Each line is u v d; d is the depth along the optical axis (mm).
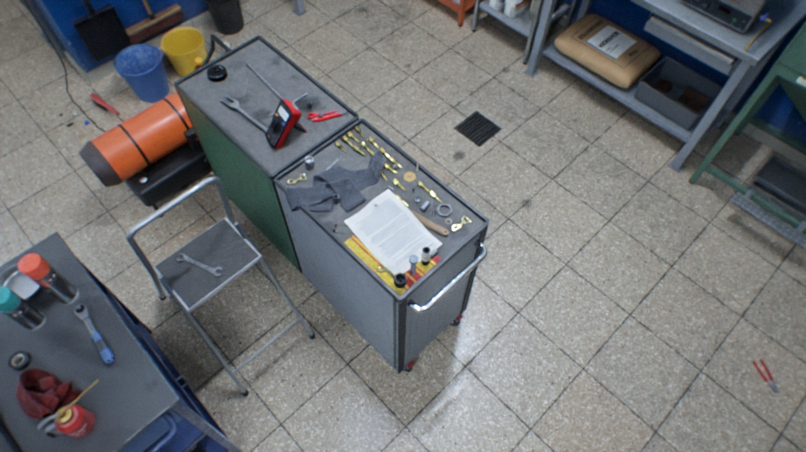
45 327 1786
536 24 3527
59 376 1701
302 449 2452
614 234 3064
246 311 2804
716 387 2611
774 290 2885
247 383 2608
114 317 1806
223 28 3889
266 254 2982
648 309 2823
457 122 3505
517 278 2914
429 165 3317
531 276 2921
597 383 2618
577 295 2863
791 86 2536
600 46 3435
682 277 2923
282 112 2102
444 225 1985
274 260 2963
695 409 2556
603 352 2700
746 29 2607
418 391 2592
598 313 2810
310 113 2259
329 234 1956
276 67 2419
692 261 2975
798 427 2516
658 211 3148
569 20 3871
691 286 2895
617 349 2708
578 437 2486
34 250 1939
